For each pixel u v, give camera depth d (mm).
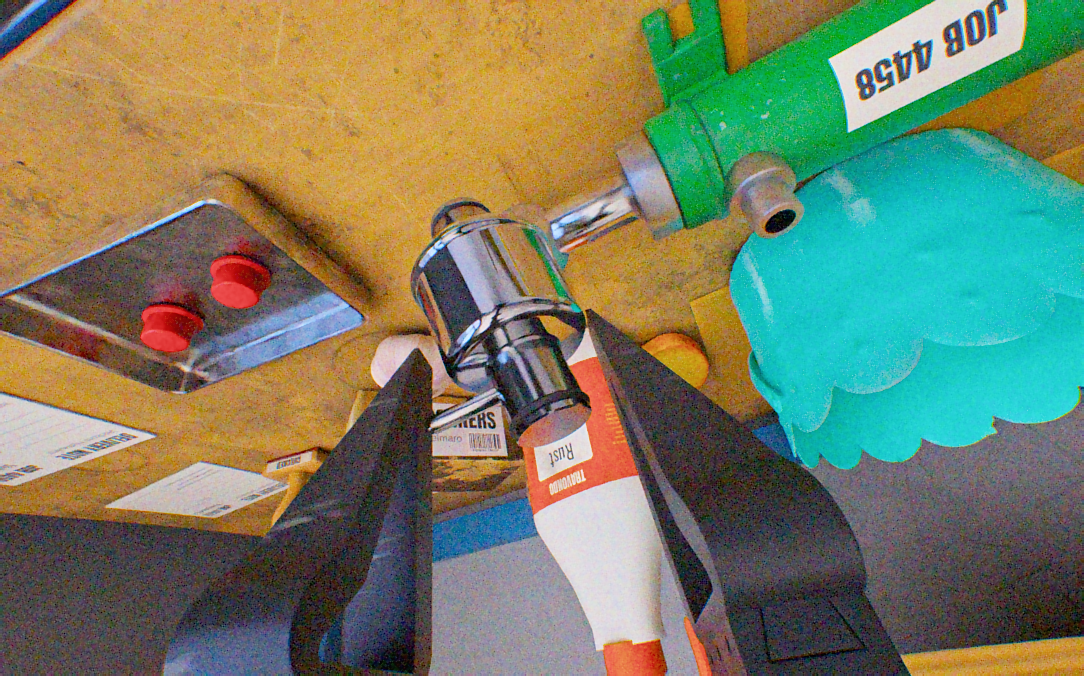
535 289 107
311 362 316
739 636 60
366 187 210
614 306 320
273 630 65
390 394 110
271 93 171
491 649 578
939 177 212
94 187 191
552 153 212
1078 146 264
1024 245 180
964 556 441
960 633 420
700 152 161
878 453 310
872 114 151
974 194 201
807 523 60
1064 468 444
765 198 153
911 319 189
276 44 158
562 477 290
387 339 289
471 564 644
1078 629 396
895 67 144
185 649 66
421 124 190
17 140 172
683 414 86
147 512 491
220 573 648
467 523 631
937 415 310
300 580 70
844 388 205
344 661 100
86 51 153
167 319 243
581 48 175
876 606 449
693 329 363
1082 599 402
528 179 222
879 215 216
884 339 195
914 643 428
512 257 112
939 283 187
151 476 422
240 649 65
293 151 191
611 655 245
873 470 501
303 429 395
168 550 603
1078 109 242
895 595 447
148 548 584
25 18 312
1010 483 453
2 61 156
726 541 61
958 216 197
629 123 205
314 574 71
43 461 362
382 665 98
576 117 199
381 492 94
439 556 625
